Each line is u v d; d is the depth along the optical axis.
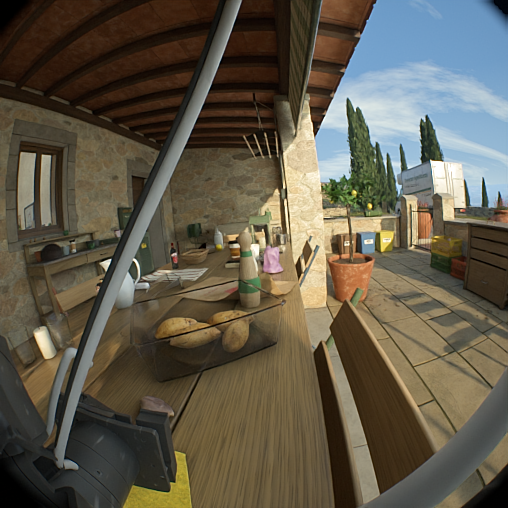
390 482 0.089
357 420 0.809
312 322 1.984
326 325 1.887
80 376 0.052
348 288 2.206
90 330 0.059
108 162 2.953
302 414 0.247
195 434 0.216
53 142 1.728
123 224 3.309
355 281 2.153
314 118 2.983
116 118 2.855
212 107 2.716
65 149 2.016
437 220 3.091
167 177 0.073
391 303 2.053
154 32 1.041
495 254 1.417
